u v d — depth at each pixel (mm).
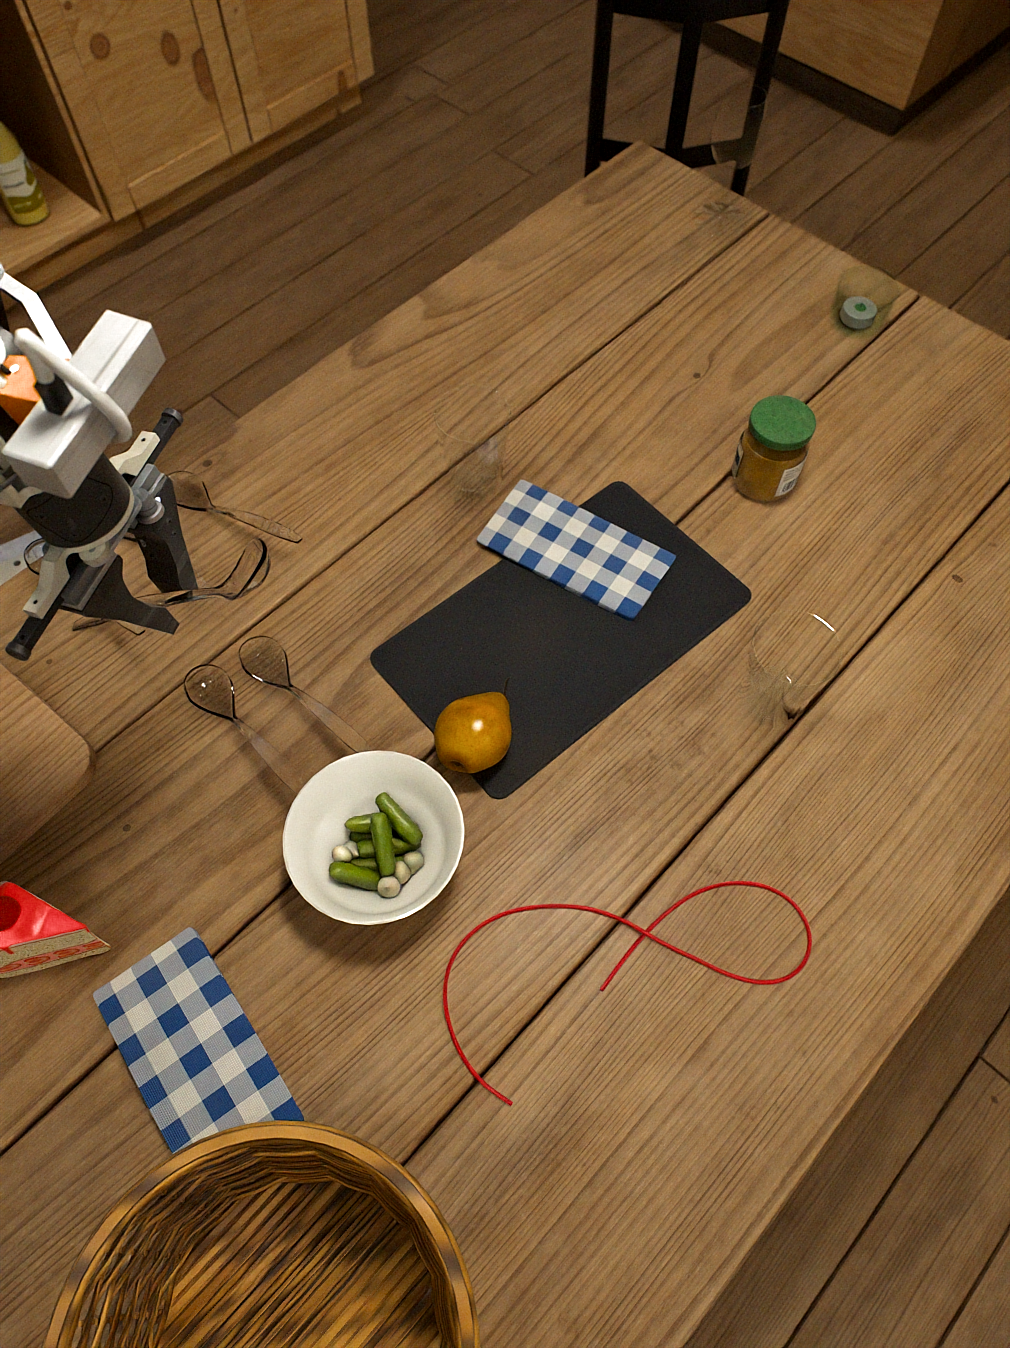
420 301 1118
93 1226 672
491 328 1096
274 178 2413
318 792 772
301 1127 582
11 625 908
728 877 790
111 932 770
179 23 2009
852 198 2370
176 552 616
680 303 1115
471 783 830
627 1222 673
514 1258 663
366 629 905
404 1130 700
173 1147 689
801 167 2429
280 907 779
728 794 828
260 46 2176
